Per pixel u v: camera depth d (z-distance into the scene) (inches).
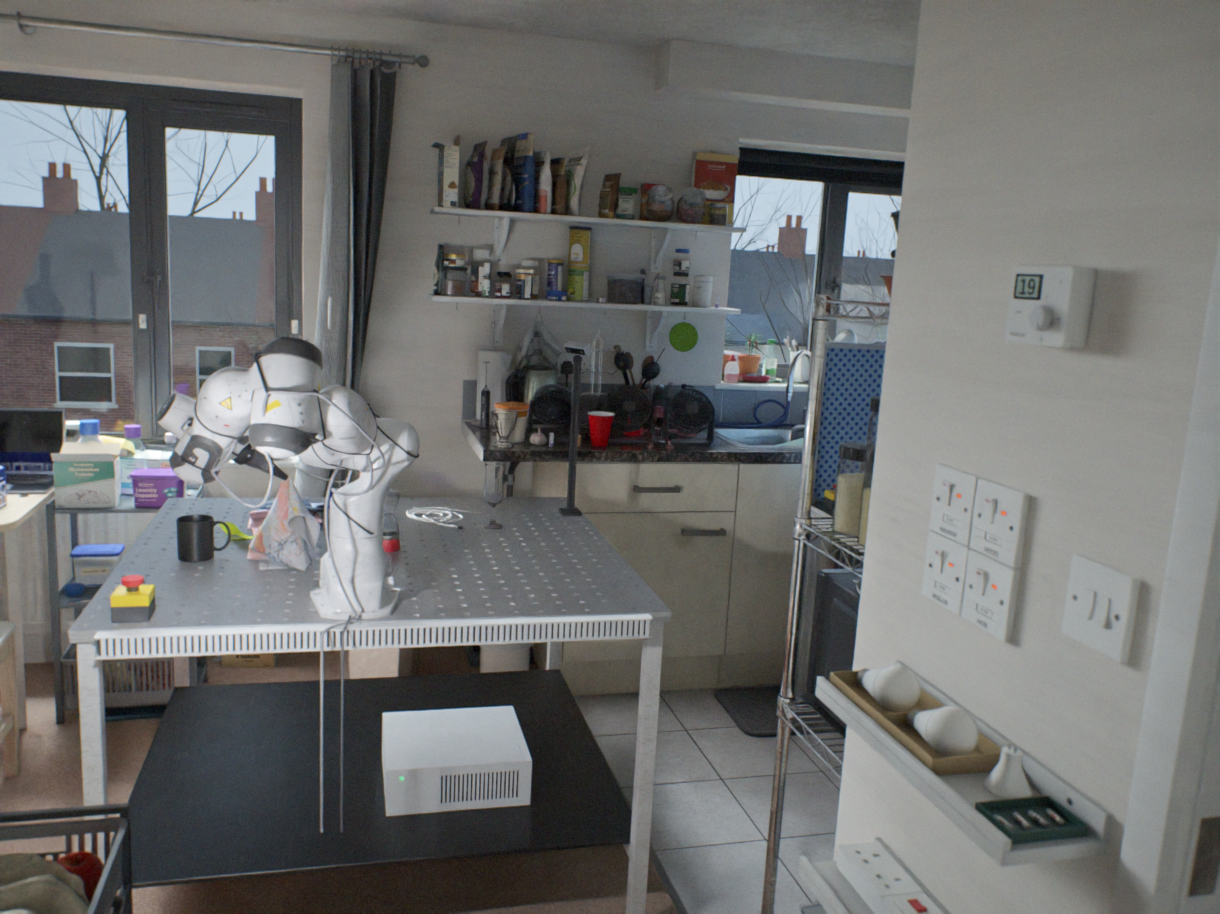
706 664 147.17
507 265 151.23
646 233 155.58
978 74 48.87
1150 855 37.46
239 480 147.46
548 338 150.49
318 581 88.93
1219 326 34.64
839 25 131.64
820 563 147.15
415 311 149.15
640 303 157.44
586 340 156.41
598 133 150.90
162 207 145.91
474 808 94.89
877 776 57.69
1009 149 46.58
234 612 80.52
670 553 140.92
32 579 139.51
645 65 150.73
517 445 135.35
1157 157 38.13
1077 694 42.12
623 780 120.05
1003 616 46.27
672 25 136.37
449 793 93.98
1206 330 35.16
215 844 87.13
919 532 53.64
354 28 139.89
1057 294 41.58
